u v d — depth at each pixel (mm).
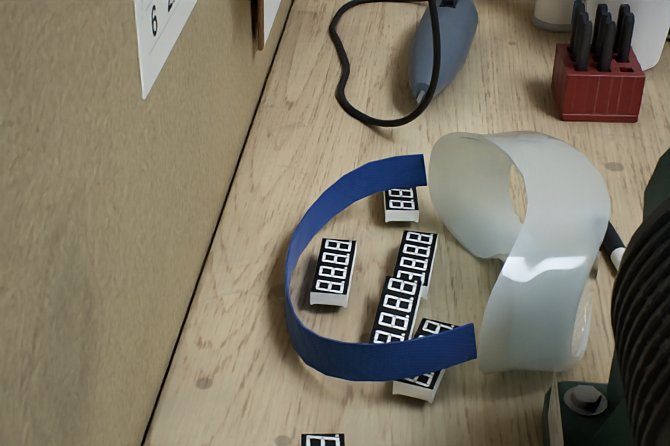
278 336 570
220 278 611
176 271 565
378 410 525
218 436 509
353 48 869
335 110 781
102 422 446
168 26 510
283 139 745
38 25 346
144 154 486
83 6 389
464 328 504
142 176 485
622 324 385
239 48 712
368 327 577
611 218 668
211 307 589
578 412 493
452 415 522
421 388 517
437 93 771
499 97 801
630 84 756
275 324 578
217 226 672
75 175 391
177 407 525
